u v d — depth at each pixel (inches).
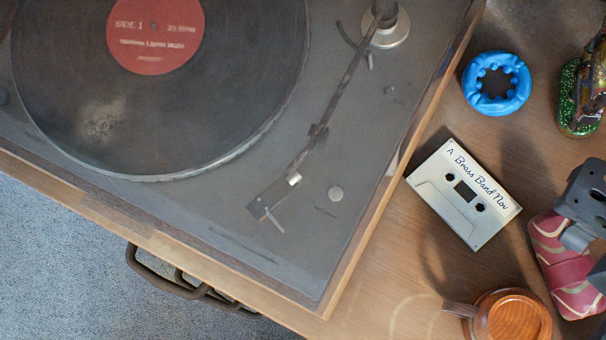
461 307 27.98
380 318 30.07
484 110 31.04
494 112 30.93
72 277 62.17
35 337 61.33
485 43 32.29
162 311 60.65
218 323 59.92
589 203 21.65
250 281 31.01
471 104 31.28
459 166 30.78
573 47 31.81
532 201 30.49
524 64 31.21
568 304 27.61
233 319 59.86
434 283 30.16
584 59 28.75
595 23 31.95
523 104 31.48
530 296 26.98
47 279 62.37
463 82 31.34
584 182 21.80
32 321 61.67
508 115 31.44
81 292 61.78
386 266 30.53
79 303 61.58
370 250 30.76
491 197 30.34
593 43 25.73
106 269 62.00
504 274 29.94
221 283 31.13
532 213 30.38
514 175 30.82
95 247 62.55
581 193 21.71
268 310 30.65
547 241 28.11
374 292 30.34
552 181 30.59
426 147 31.51
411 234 30.72
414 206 30.98
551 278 28.09
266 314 30.63
